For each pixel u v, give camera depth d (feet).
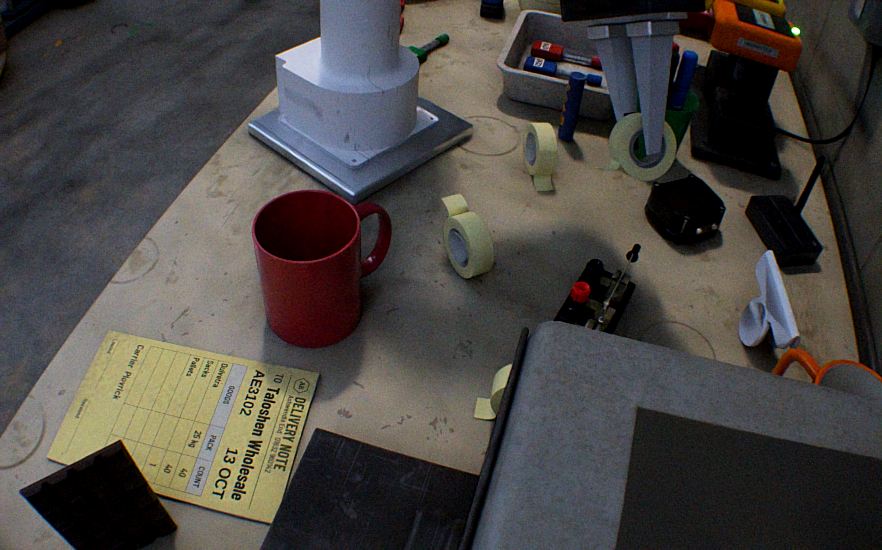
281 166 2.273
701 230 2.082
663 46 1.581
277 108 2.529
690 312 1.927
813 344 1.863
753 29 2.153
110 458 1.063
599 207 2.235
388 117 2.197
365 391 1.666
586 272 1.929
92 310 1.766
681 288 1.995
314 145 2.285
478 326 1.840
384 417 1.617
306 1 10.079
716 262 2.090
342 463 1.392
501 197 2.232
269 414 1.582
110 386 1.585
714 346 1.839
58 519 1.059
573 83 2.317
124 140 7.227
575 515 0.885
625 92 1.767
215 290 1.860
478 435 1.600
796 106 2.939
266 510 1.403
